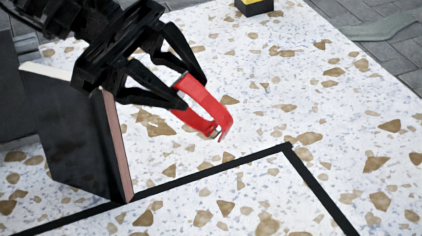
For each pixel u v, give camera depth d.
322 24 1.339
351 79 1.169
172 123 1.104
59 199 0.973
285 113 1.102
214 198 0.949
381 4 3.083
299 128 1.066
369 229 0.877
